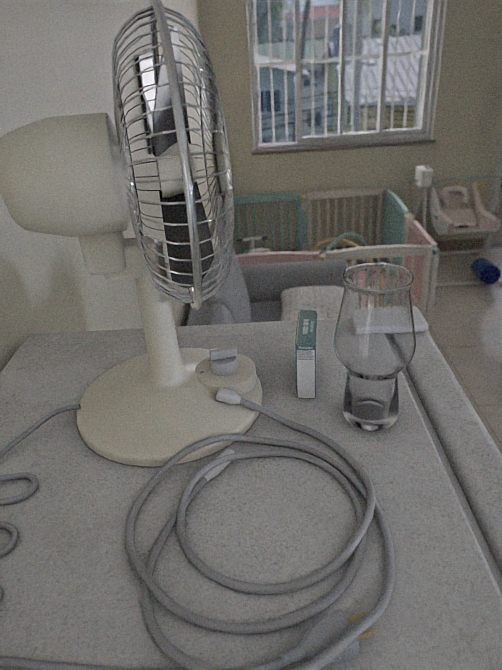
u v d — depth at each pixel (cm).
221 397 57.5
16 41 87.0
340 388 63.2
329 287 292.2
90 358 72.9
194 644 37.9
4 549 45.4
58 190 44.4
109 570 43.6
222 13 390.1
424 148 433.8
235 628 38.0
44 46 98.5
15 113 85.0
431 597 39.8
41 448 57.2
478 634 37.3
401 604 39.5
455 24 392.7
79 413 59.6
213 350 60.3
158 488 51.1
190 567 43.3
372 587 40.8
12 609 41.2
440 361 67.6
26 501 50.7
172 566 43.5
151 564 43.0
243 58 403.7
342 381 64.5
